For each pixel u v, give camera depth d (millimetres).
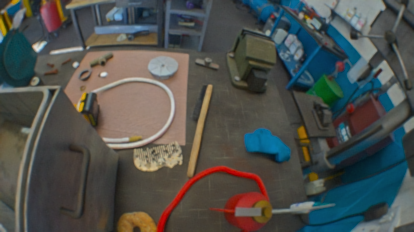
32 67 287
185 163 359
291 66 2115
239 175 359
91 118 305
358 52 1227
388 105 864
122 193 286
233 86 525
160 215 283
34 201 58
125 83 438
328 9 1556
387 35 172
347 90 1494
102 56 452
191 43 1969
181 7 1310
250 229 237
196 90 484
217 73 548
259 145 406
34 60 289
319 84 1534
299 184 388
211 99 478
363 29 1046
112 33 1658
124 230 226
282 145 403
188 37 2042
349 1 1103
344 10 1257
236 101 497
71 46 1661
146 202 291
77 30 1204
